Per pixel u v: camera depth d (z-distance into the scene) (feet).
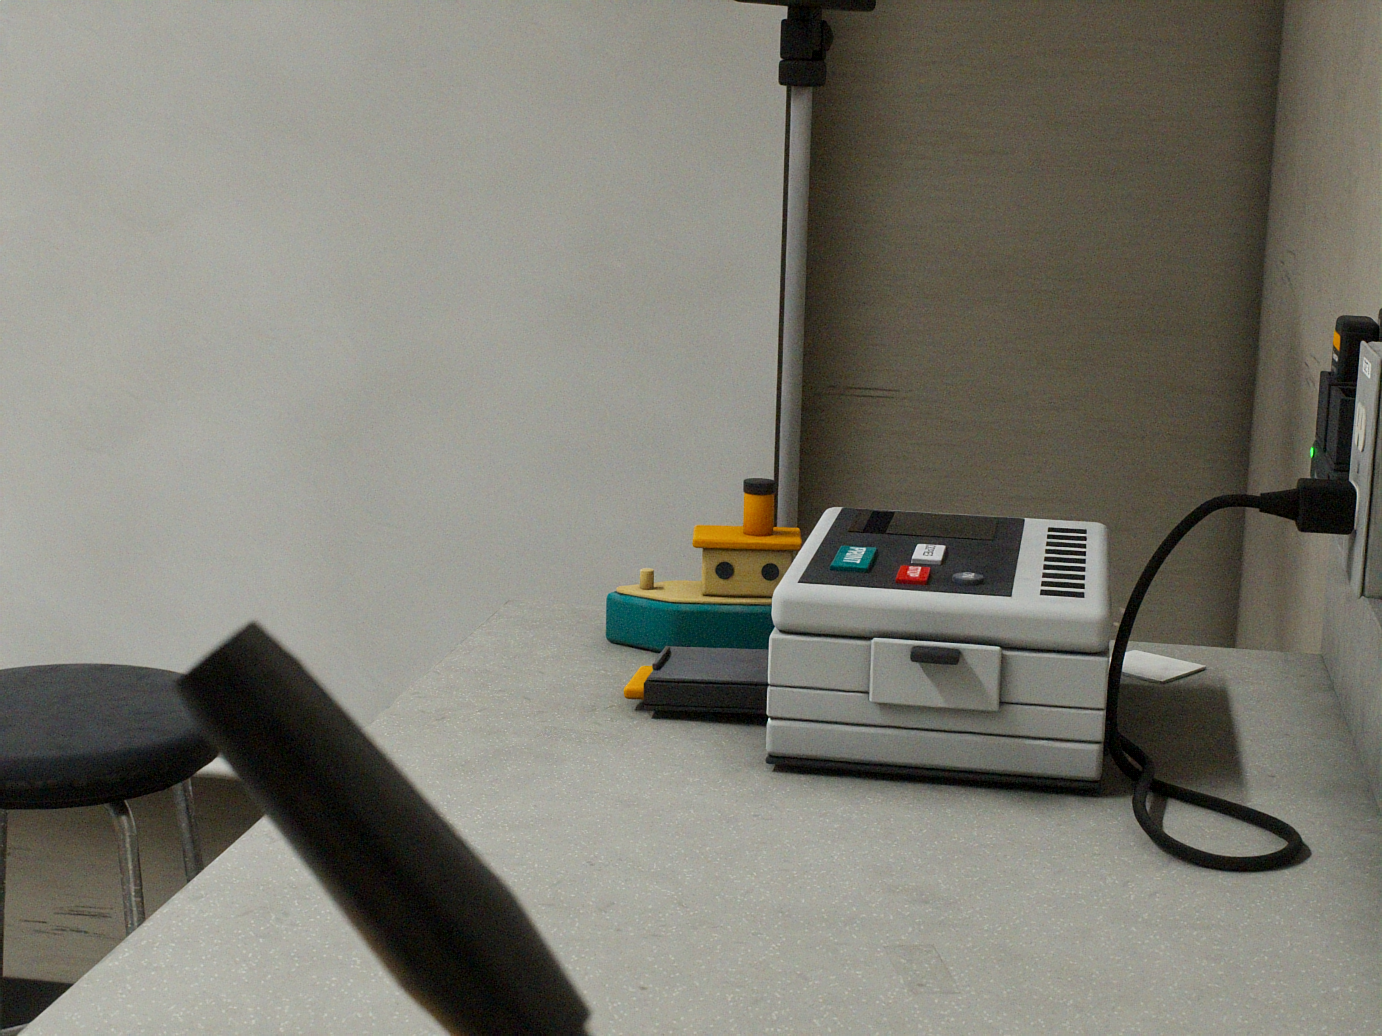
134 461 8.126
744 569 4.467
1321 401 4.224
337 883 1.233
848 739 3.712
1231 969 2.972
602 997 2.835
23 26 7.880
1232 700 4.250
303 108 7.751
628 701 4.146
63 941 8.861
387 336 7.856
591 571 7.887
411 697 4.137
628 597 4.511
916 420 7.829
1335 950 3.046
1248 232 7.498
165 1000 2.794
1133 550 7.778
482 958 1.227
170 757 6.660
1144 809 3.483
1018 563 3.904
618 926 3.068
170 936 2.996
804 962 2.961
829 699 3.705
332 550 8.052
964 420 7.798
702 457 7.732
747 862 3.326
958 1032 2.758
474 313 7.782
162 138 7.867
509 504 7.894
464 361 7.822
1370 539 3.479
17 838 8.809
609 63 7.525
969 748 3.677
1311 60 6.226
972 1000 2.853
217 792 8.609
